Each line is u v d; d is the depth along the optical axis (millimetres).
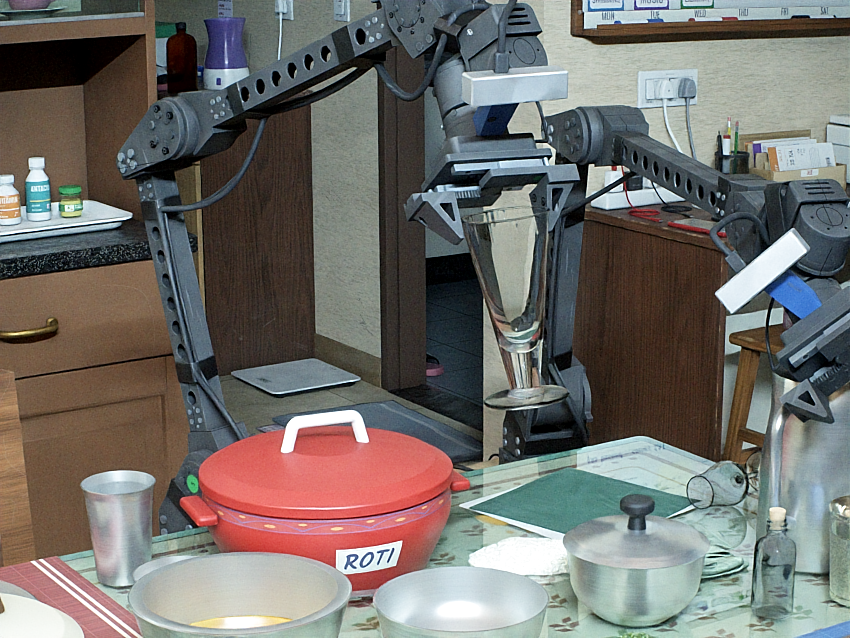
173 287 1970
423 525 1697
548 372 2282
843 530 1648
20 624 1305
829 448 1711
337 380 5326
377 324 5298
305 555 1658
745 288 1578
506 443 2395
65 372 2910
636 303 3785
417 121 5126
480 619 1613
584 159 2076
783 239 1558
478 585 1617
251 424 4972
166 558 1688
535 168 1602
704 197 1832
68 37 2899
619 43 3925
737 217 1630
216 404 1983
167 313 2010
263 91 1870
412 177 5149
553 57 3835
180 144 1896
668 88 3988
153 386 3006
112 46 3102
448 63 1621
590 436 4002
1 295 2813
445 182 1620
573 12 3818
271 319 5523
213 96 1873
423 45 1623
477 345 5834
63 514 2970
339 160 5329
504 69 1513
